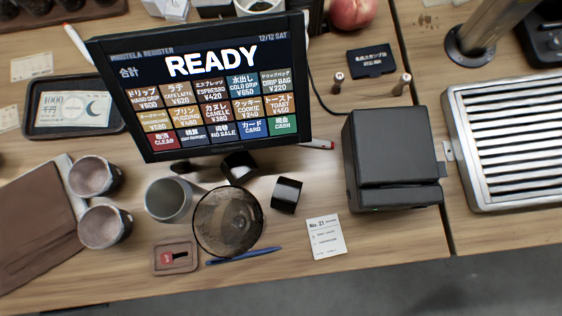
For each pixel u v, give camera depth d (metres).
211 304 1.360
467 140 0.543
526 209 0.542
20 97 0.627
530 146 0.536
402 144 0.458
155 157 0.463
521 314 1.310
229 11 0.634
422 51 0.621
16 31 0.665
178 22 0.655
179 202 0.532
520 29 0.608
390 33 0.633
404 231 0.540
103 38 0.353
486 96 0.560
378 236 0.540
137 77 0.383
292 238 0.544
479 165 0.531
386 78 0.610
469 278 1.350
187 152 0.460
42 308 0.530
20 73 0.640
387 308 1.333
